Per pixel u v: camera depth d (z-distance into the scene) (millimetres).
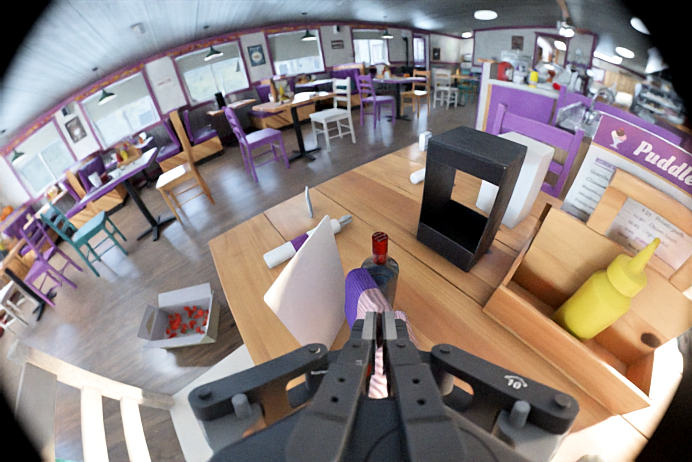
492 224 273
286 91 2384
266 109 2021
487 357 222
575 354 153
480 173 227
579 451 101
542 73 5180
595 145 134
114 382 300
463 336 250
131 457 207
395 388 59
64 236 1182
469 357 70
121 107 2672
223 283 372
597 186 157
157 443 604
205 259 1530
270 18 3059
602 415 114
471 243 360
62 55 1010
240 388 61
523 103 1401
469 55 6667
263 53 3737
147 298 1292
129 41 1717
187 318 1141
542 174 308
